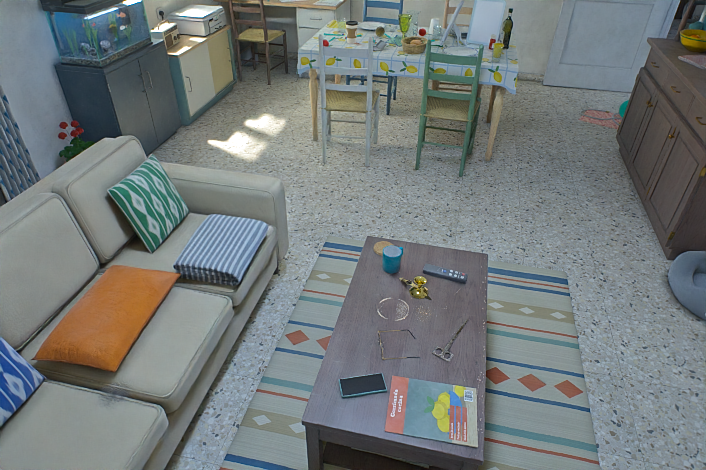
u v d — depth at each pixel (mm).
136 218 2099
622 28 4814
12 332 1678
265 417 2023
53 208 1836
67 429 1513
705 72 2945
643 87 3564
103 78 3216
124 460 1448
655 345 2373
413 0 5203
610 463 1894
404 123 4421
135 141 2278
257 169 3704
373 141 4117
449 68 3461
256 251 2240
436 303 1963
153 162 2240
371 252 2219
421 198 3410
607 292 2670
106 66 3229
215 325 1882
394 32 4045
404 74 3556
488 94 5033
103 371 1680
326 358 1733
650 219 3222
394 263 2065
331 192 3456
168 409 1648
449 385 1644
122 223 2159
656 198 3057
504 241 3026
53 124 3329
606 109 4758
